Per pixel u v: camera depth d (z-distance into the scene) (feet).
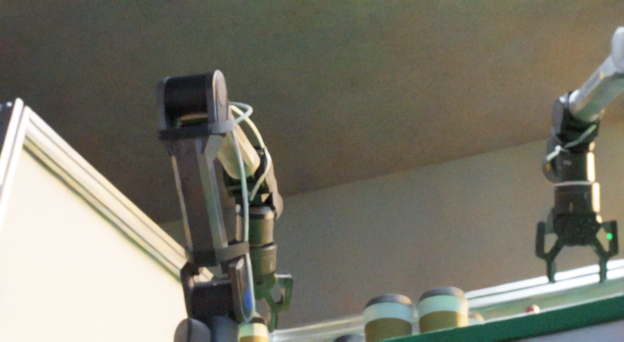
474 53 9.428
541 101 10.028
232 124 4.044
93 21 9.195
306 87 9.989
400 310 3.702
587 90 4.468
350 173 11.321
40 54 9.632
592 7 8.763
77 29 9.297
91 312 5.651
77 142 10.966
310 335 7.484
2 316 4.864
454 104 10.138
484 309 7.008
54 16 9.135
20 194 5.267
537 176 10.367
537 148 10.577
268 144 10.878
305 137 10.741
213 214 3.930
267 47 9.473
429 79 9.803
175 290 6.661
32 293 5.161
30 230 5.286
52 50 9.576
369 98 10.108
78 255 5.662
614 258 9.371
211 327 3.903
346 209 11.282
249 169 4.642
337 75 9.806
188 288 4.008
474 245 10.228
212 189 3.917
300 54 9.548
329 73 9.784
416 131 10.573
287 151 10.983
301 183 11.539
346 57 9.562
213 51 9.546
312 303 10.723
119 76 9.918
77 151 11.123
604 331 2.943
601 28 9.004
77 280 5.593
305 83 9.934
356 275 10.683
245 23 9.183
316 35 9.300
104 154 11.158
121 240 6.159
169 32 9.318
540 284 6.822
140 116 10.503
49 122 10.646
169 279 6.618
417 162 11.082
